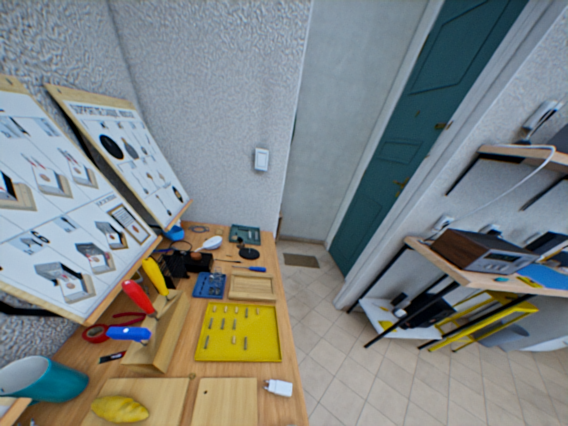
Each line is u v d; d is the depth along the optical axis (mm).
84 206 361
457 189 939
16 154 280
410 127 1412
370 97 1664
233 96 646
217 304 562
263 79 617
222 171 829
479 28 996
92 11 453
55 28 371
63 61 388
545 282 939
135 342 362
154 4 502
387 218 1606
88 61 447
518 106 698
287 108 676
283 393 381
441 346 1549
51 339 382
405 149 1452
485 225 1121
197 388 384
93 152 469
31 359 293
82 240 342
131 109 581
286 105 669
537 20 583
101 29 481
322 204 2441
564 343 1602
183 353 435
